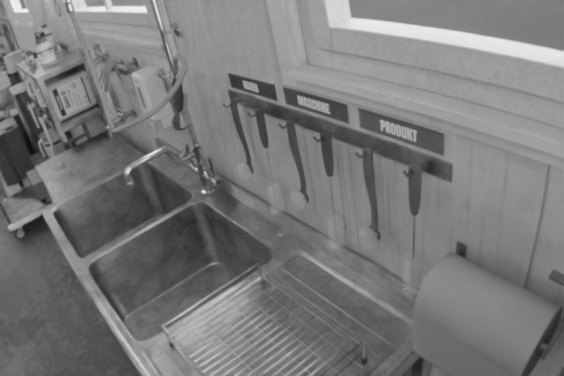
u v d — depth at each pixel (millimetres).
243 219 1535
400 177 931
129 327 1603
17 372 2274
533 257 712
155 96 1725
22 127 4421
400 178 932
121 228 2104
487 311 664
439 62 720
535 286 722
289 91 1112
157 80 1710
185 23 1396
